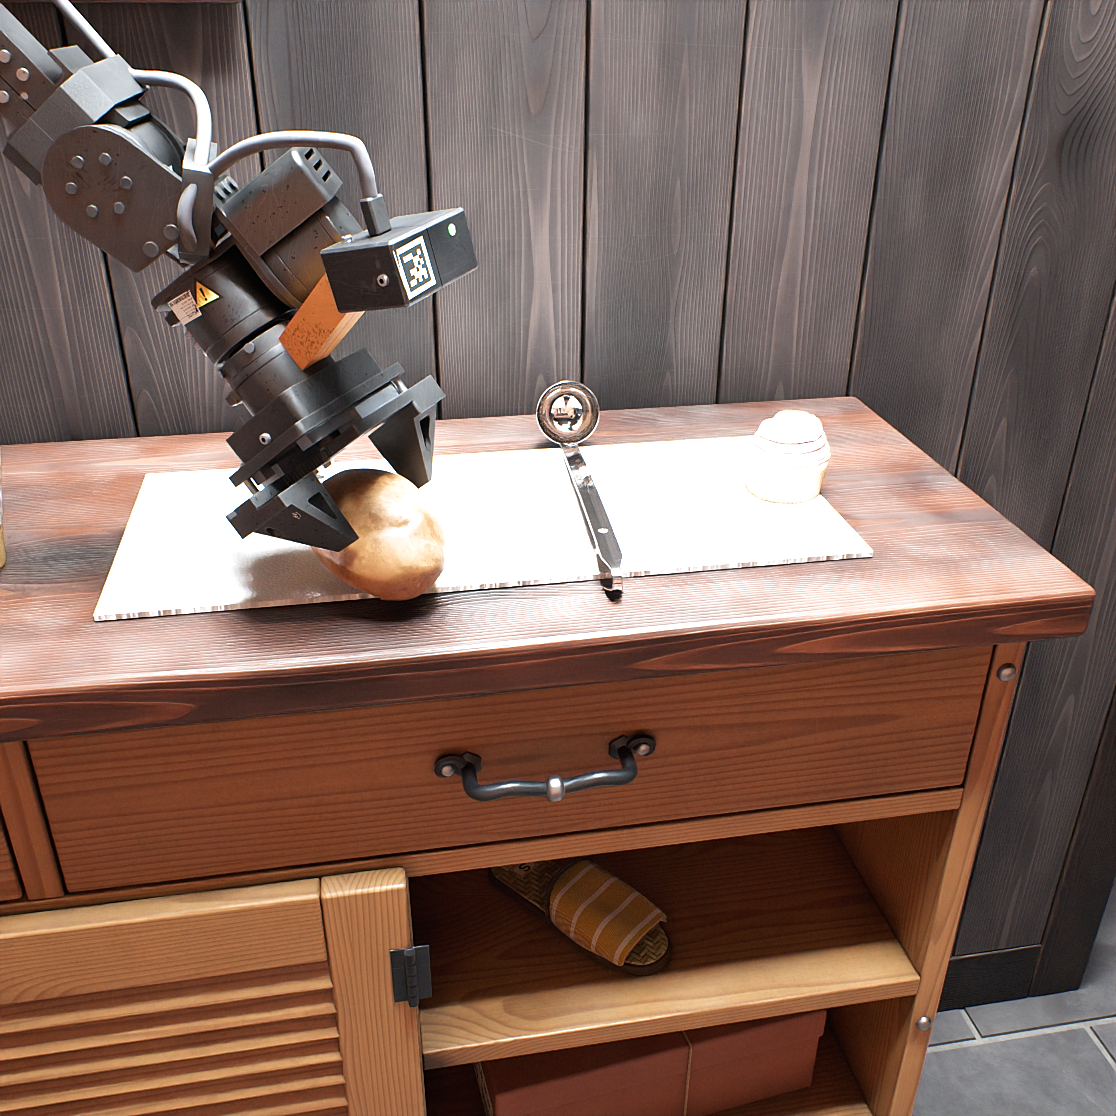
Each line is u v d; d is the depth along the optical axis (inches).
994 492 43.13
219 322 23.77
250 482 24.44
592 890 36.23
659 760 28.73
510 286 35.87
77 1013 28.24
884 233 37.37
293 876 28.34
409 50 32.14
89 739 25.33
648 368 38.08
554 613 25.91
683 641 25.51
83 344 34.28
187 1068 29.98
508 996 34.13
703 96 34.23
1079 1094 53.46
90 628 25.15
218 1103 30.99
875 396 40.20
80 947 27.12
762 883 38.48
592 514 28.94
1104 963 60.63
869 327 38.88
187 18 30.75
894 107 35.47
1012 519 43.89
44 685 23.18
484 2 31.90
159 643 24.61
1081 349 40.87
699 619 25.71
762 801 30.07
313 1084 30.95
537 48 32.72
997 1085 53.87
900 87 35.21
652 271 36.52
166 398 35.54
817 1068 41.15
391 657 24.34
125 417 35.56
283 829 27.54
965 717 30.00
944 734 30.15
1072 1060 55.14
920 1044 36.48
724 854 39.74
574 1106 37.00
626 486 31.95
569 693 27.20
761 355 38.64
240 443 24.34
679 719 28.22
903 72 35.01
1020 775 50.72
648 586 27.09
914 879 34.83
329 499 24.05
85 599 26.32
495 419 37.27
